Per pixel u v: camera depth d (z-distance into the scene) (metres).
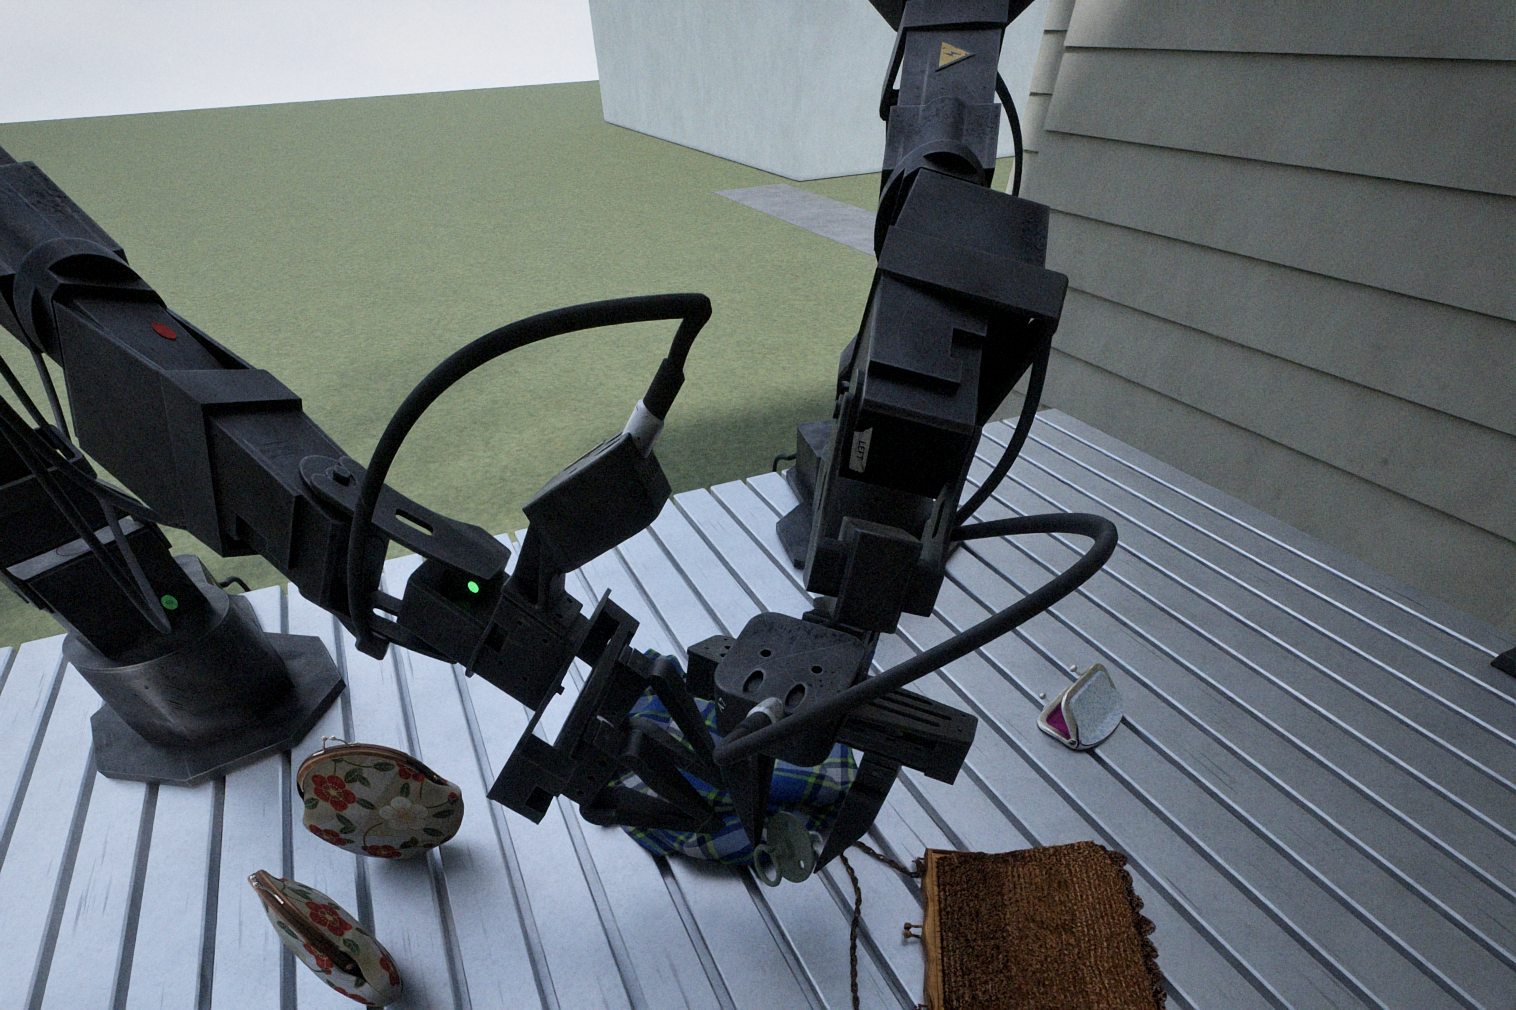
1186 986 0.369
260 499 0.224
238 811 0.472
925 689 0.533
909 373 0.213
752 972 0.382
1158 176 1.652
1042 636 0.572
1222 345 1.656
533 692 0.280
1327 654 0.546
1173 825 0.445
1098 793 0.459
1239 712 0.506
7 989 0.389
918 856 0.430
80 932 0.412
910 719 0.273
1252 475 1.693
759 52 6.561
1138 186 1.700
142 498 0.243
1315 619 0.576
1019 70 6.749
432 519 0.248
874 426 0.220
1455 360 1.294
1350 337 1.424
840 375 0.548
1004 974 0.365
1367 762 0.470
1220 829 0.437
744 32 6.664
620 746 0.273
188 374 0.209
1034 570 0.637
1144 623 0.579
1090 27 1.670
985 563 0.655
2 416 0.248
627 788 0.306
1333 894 0.409
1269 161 1.449
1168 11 1.514
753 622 0.217
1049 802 0.455
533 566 0.247
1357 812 0.442
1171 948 0.384
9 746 0.521
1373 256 1.347
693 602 0.619
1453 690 0.514
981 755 0.485
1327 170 1.369
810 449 0.699
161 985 0.388
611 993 0.377
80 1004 0.382
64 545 0.428
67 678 0.574
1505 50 1.111
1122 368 1.902
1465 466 1.333
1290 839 0.430
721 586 0.635
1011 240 0.225
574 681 0.553
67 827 0.467
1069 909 0.392
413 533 0.239
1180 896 0.406
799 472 0.754
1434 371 1.325
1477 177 1.187
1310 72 1.340
